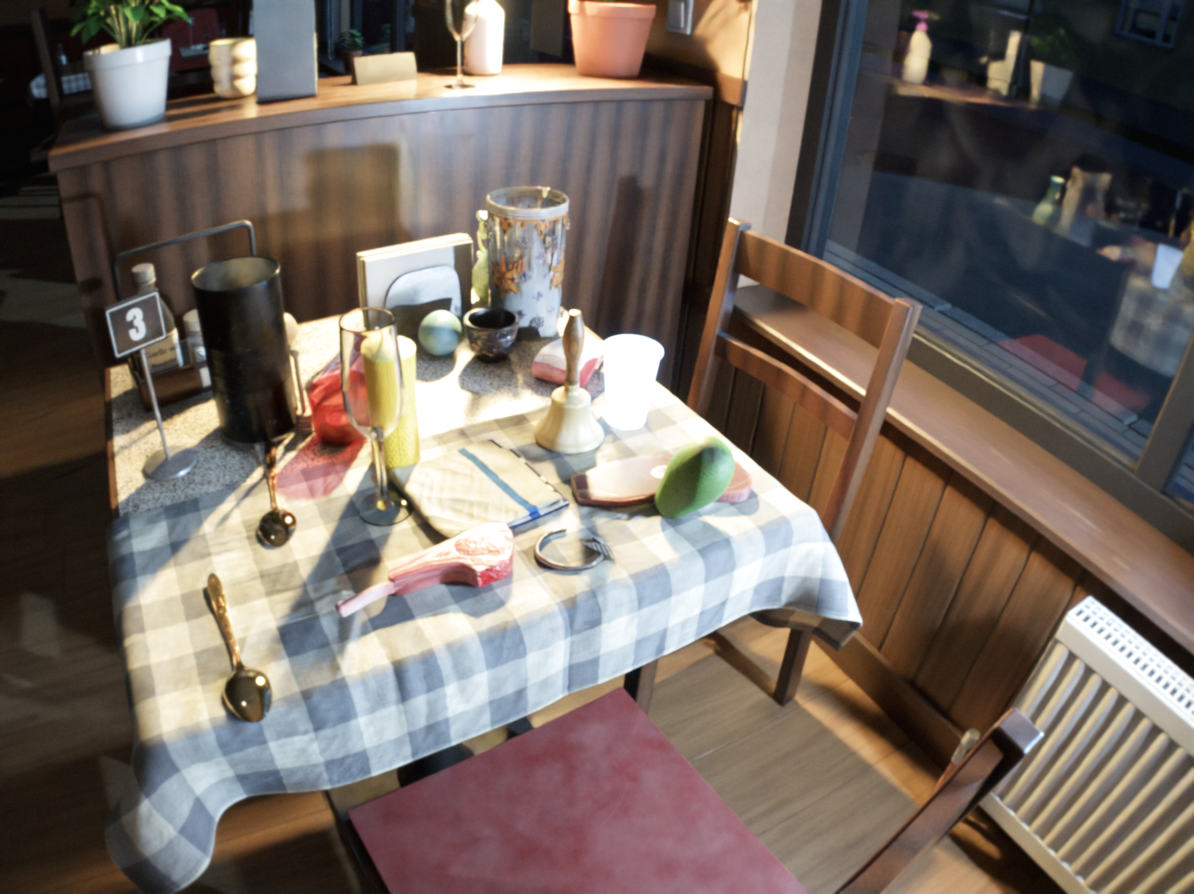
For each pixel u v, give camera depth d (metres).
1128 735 0.929
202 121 1.095
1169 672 0.907
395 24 3.710
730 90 1.486
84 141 1.024
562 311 1.150
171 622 0.655
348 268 1.343
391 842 0.782
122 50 0.999
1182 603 0.959
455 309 1.161
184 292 1.205
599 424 0.961
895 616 1.473
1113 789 0.958
